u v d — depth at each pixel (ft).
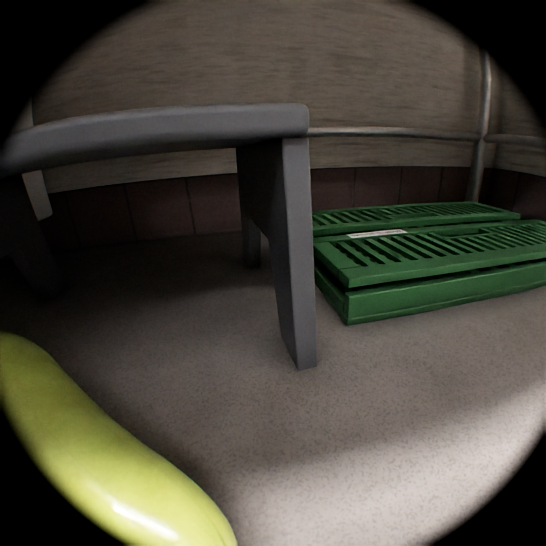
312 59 2.029
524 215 2.507
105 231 2.257
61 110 1.791
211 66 1.914
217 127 0.594
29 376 0.541
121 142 0.554
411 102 2.325
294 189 0.719
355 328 1.089
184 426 0.711
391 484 0.549
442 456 0.592
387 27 2.003
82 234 2.220
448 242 1.419
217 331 1.108
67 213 2.121
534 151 2.238
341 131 2.089
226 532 0.380
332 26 1.940
